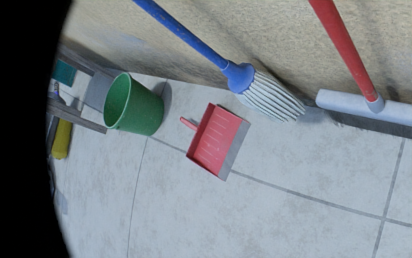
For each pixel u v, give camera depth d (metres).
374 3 0.371
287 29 0.495
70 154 1.269
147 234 1.005
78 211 1.130
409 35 0.431
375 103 0.561
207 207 0.992
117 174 1.119
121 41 0.741
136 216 1.037
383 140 0.962
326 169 0.964
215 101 1.103
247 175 0.999
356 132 0.981
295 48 0.571
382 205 0.911
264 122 1.041
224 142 1.043
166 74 1.096
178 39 0.640
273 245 0.923
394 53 0.500
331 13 0.299
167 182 1.049
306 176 0.968
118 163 1.134
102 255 1.021
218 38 0.592
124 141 1.159
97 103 1.301
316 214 0.931
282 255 0.911
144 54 0.850
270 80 0.689
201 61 0.793
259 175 0.993
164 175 1.060
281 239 0.925
